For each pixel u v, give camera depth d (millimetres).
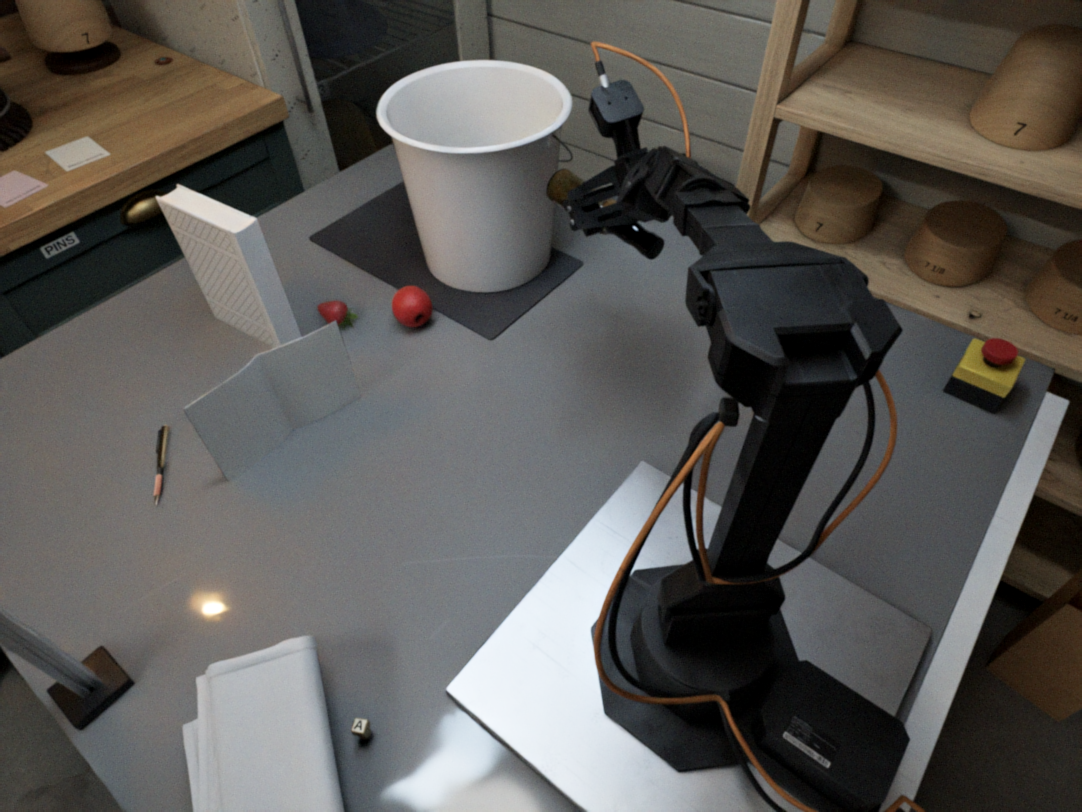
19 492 874
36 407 969
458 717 686
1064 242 1350
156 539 826
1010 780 1359
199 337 1059
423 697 700
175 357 1031
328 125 1895
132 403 971
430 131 1106
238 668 643
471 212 984
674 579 580
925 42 1291
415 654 729
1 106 1257
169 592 780
